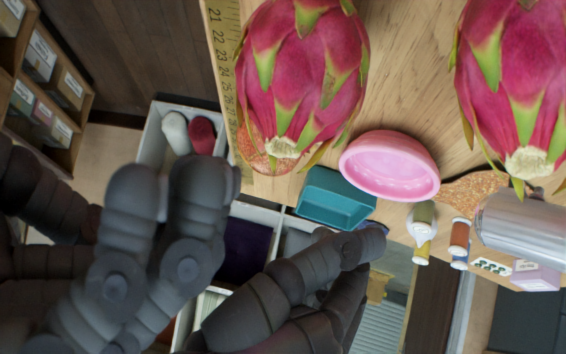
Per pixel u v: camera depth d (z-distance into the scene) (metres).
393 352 6.689
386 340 6.668
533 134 0.121
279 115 0.185
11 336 0.059
